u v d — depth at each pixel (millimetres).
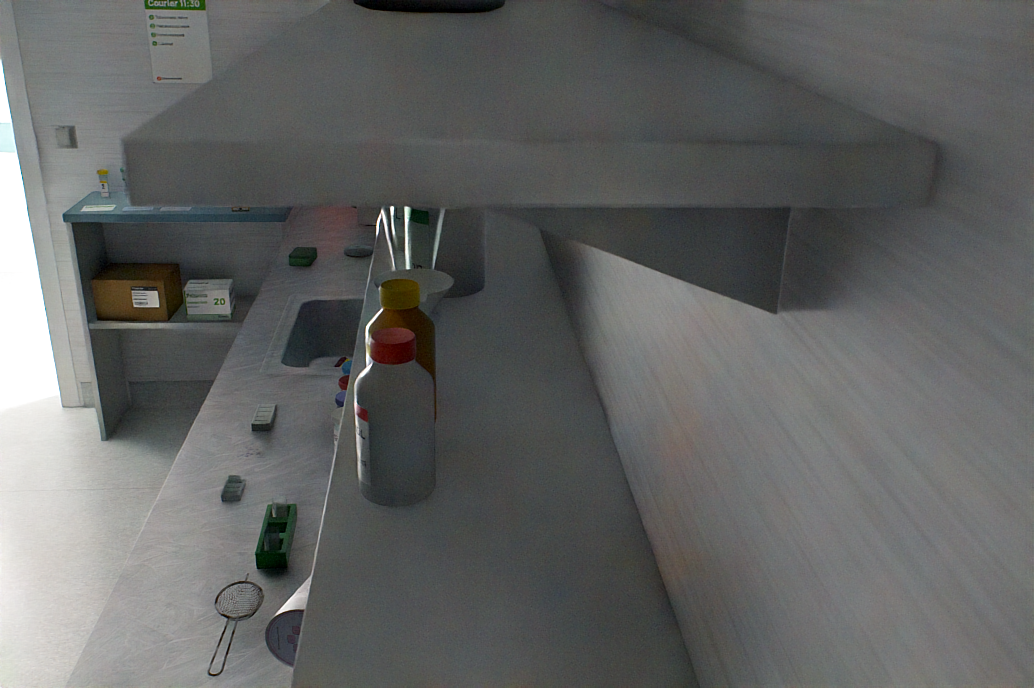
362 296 2694
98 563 3048
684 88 391
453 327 1096
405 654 598
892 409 334
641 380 748
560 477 797
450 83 389
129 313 3615
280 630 1296
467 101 348
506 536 718
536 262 1320
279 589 1494
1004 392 267
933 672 308
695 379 590
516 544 708
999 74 268
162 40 3514
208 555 1571
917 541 317
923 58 310
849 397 369
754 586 483
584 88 384
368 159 283
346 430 864
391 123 305
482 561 688
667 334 661
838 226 377
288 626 1293
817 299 399
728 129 308
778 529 448
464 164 286
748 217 421
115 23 3485
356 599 646
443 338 1065
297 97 348
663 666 593
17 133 3599
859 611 362
